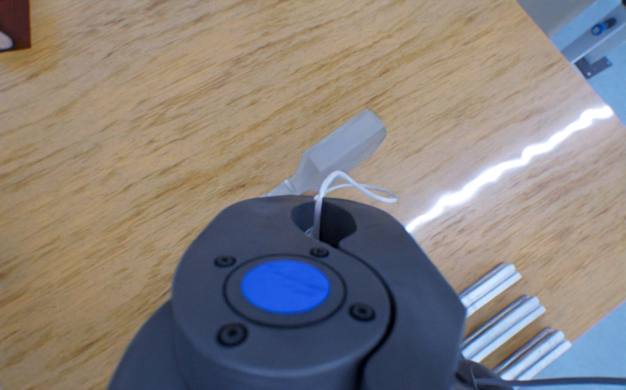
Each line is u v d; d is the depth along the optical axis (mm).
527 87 440
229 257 68
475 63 445
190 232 378
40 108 405
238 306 53
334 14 455
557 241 392
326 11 455
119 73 421
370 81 432
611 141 426
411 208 395
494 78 441
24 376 337
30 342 345
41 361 341
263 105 418
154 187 388
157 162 395
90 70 420
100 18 438
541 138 423
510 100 434
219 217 92
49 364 341
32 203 378
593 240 394
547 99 437
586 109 436
